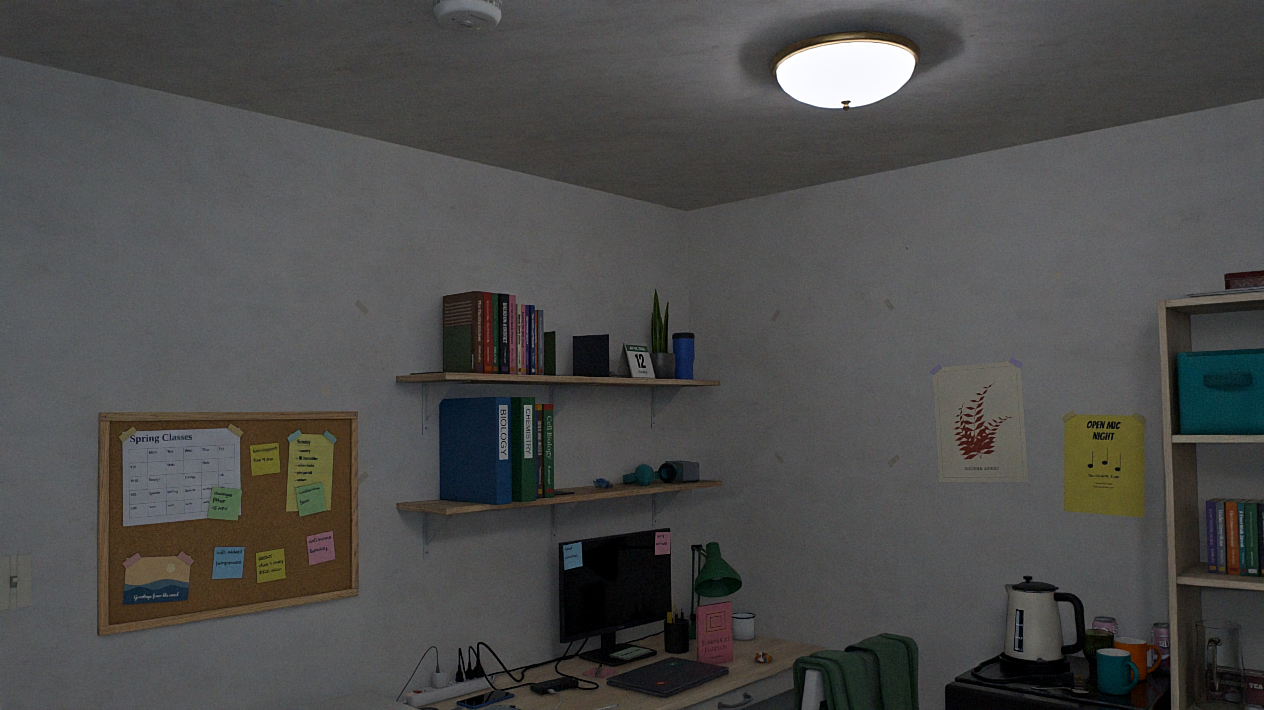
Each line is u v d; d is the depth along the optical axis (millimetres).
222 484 2277
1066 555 2666
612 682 2740
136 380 2154
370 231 2635
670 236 3598
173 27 1861
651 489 3088
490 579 2884
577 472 3177
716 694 2714
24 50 1947
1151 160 2544
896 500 3035
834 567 3181
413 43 1979
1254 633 2318
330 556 2480
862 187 3157
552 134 2648
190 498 2218
